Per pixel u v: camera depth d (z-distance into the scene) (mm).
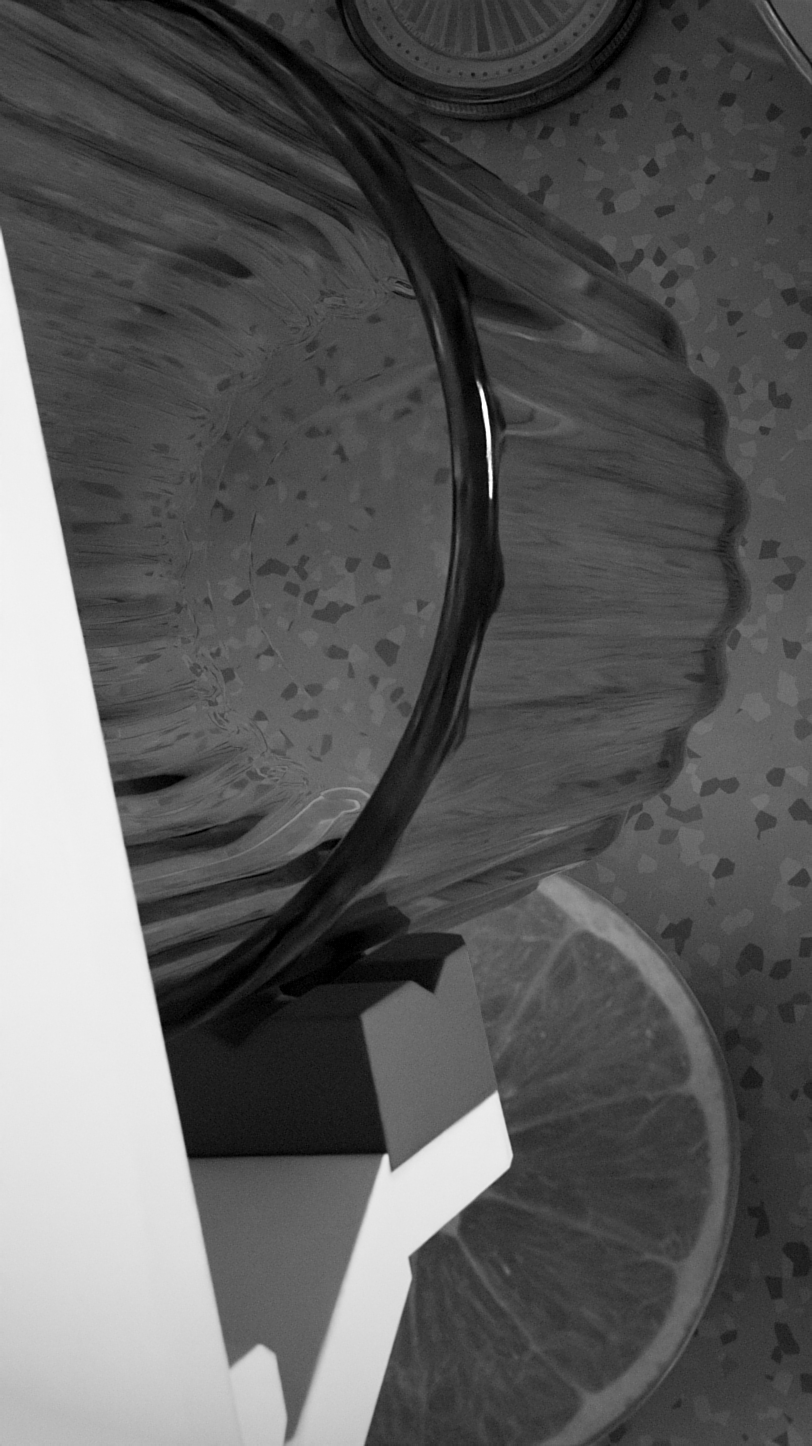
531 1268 305
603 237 369
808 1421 323
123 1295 120
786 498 353
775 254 363
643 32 376
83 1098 119
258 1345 142
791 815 342
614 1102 308
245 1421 140
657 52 375
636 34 376
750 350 360
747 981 338
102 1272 119
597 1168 306
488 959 315
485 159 376
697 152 369
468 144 378
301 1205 157
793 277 361
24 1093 116
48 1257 116
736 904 341
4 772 118
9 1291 113
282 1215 157
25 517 122
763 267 363
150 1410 120
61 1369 115
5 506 120
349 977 170
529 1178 307
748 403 358
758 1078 335
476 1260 306
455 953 169
